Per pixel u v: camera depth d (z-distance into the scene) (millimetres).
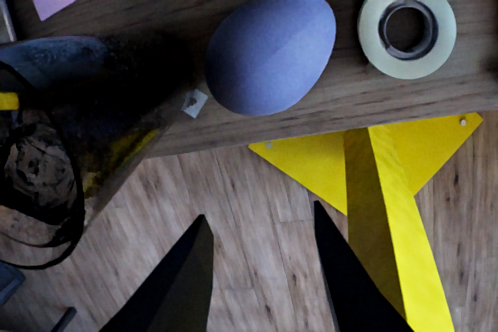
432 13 195
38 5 247
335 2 219
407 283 472
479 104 225
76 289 1712
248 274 1471
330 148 1197
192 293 99
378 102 238
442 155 1139
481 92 222
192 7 234
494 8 200
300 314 1513
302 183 1262
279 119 254
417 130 1123
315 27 183
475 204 1194
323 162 1220
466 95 225
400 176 827
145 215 1446
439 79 225
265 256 1422
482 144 1112
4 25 228
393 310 70
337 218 1306
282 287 1469
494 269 1279
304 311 1503
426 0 191
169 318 88
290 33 180
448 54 200
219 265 1478
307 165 1233
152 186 1386
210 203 1370
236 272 1478
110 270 1607
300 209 1316
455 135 1106
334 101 243
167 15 239
